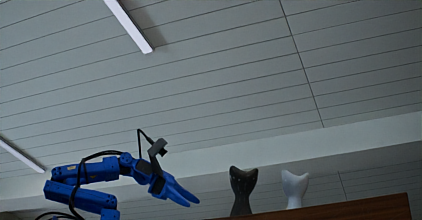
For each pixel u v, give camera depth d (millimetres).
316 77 3735
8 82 3886
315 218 436
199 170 4634
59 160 5100
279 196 5772
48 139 4706
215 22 3243
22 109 4241
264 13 3155
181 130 4476
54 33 3362
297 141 4411
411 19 3138
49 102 4131
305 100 4008
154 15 3197
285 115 4213
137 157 4972
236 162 4531
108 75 3778
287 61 3576
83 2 3098
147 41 3391
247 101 4042
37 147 4863
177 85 3872
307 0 3041
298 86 3841
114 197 873
